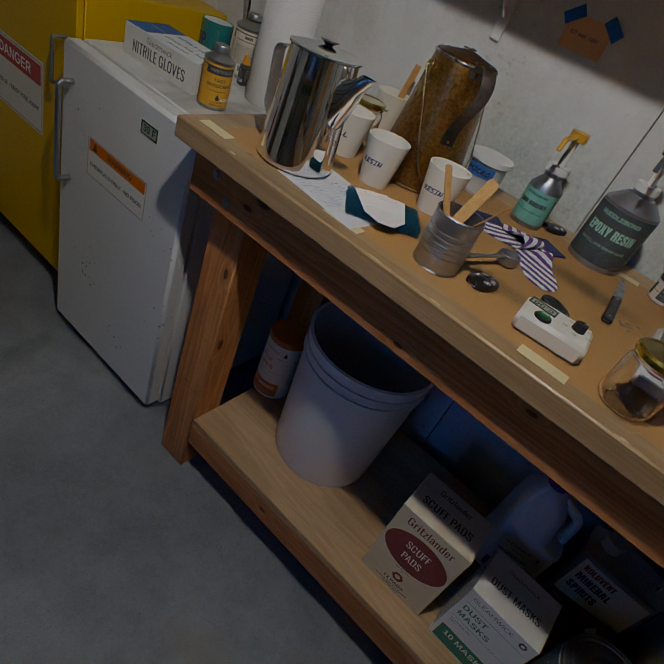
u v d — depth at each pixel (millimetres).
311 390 1137
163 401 1573
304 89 782
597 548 1112
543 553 1154
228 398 1668
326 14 1344
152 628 1113
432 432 1557
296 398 1201
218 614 1177
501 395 710
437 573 1035
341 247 763
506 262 853
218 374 1258
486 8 1110
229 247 1018
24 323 1622
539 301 735
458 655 1067
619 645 1195
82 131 1249
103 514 1260
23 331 1597
